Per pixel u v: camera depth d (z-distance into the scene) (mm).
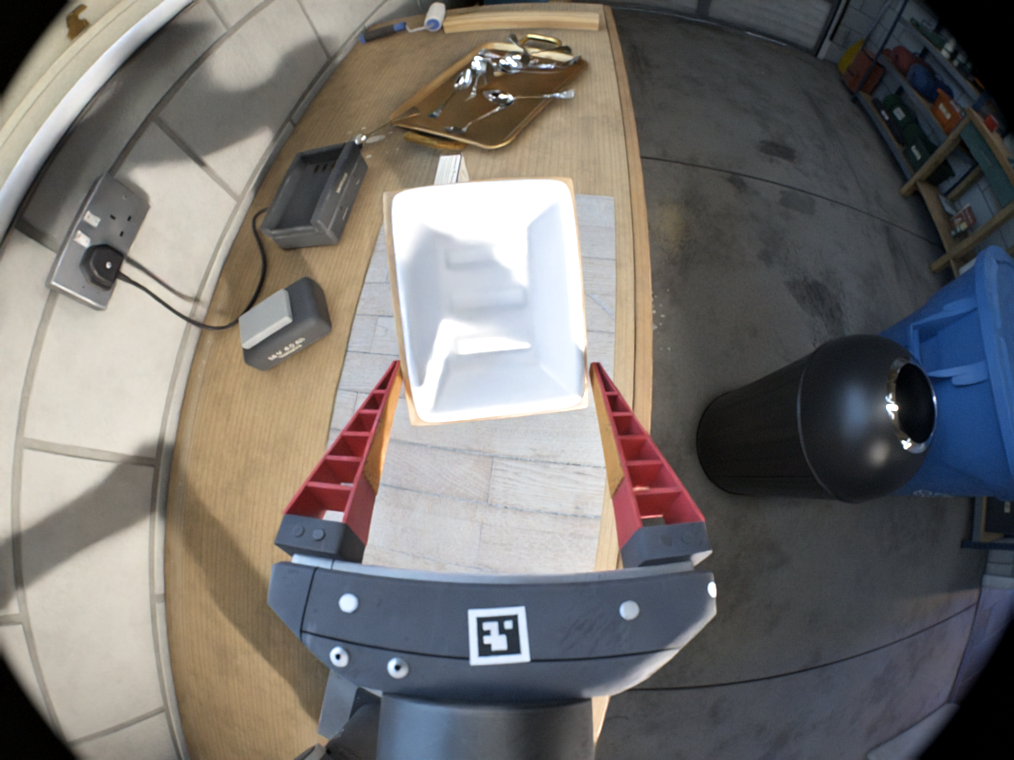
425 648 82
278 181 508
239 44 352
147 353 359
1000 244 651
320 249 446
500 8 601
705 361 1195
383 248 426
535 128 454
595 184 414
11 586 109
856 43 1236
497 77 496
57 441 219
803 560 947
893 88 1171
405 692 73
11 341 154
